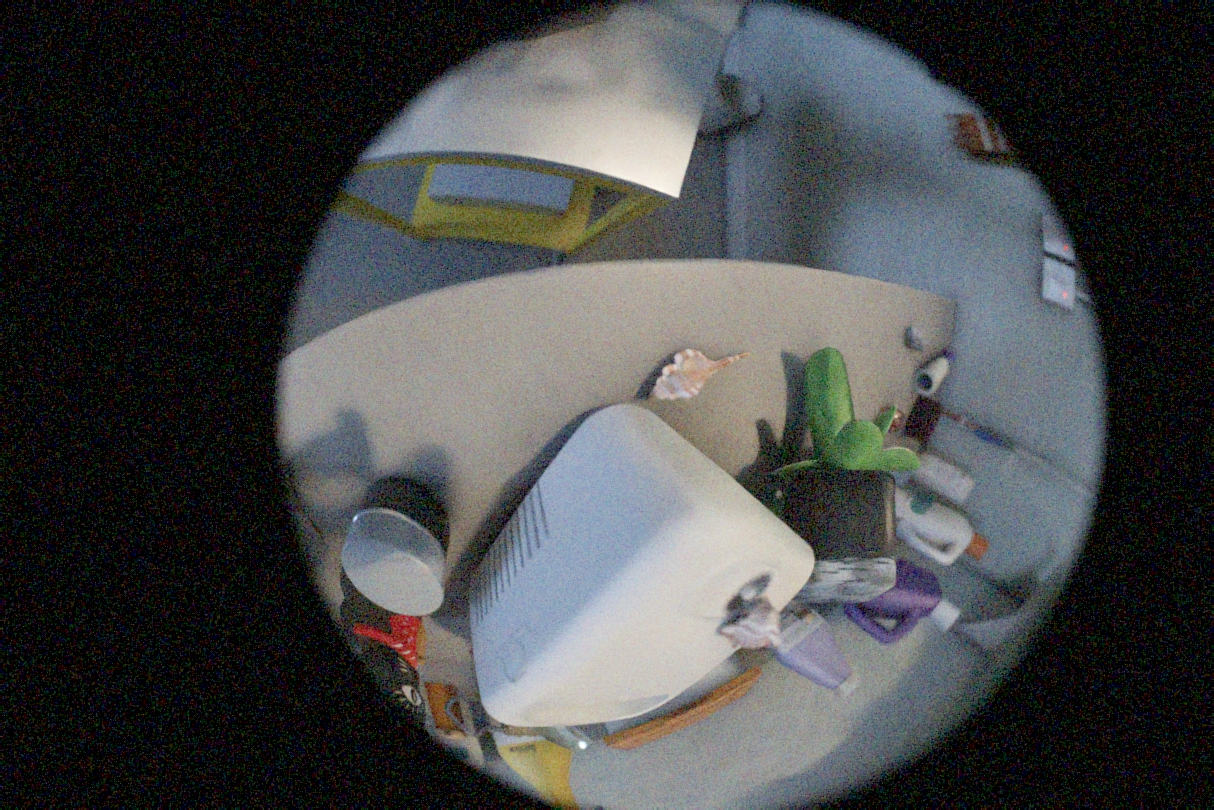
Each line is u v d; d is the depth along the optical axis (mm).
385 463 102
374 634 64
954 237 424
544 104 157
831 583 154
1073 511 235
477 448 132
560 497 120
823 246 758
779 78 578
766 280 187
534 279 119
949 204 398
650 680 109
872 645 416
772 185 830
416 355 100
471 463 132
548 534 114
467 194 450
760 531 96
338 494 84
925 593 318
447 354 109
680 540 79
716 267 165
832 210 684
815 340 237
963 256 423
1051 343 284
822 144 607
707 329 179
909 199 481
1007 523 416
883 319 291
